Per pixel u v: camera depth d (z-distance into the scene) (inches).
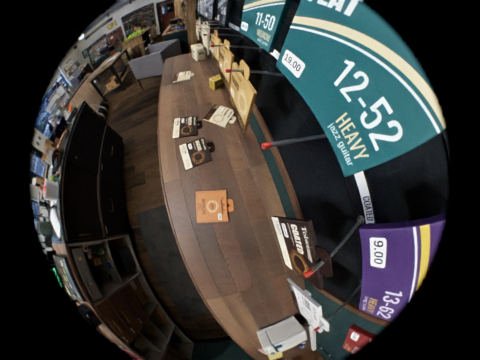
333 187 7.10
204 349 17.23
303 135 8.73
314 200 9.38
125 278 23.87
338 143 2.23
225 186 16.84
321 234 9.00
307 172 9.52
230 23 9.96
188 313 32.09
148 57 37.79
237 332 9.88
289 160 11.62
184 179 16.29
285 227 6.56
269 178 18.02
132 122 54.12
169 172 16.22
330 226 7.83
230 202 16.18
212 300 11.92
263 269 14.31
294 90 7.71
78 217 13.76
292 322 9.95
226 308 11.69
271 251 15.19
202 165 17.17
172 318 28.75
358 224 4.62
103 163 31.02
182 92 20.57
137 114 55.96
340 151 2.24
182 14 52.78
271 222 16.33
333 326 5.04
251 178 17.64
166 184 15.71
